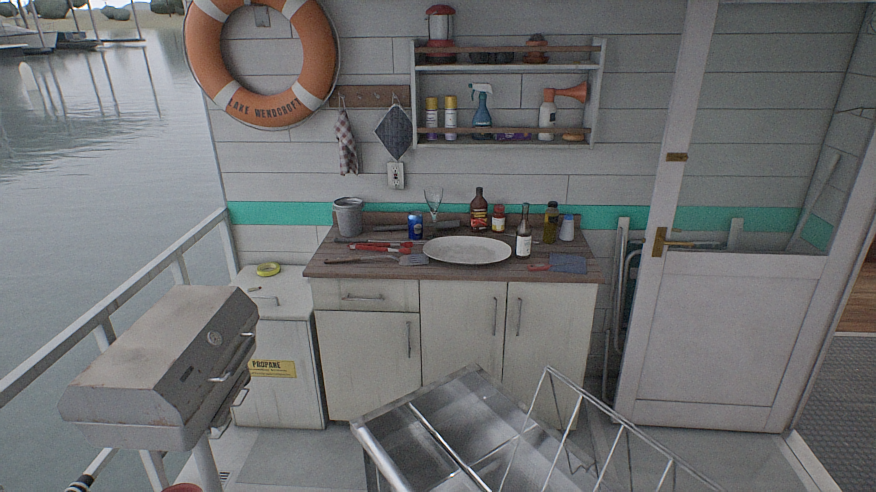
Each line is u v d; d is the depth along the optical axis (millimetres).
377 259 2017
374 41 2018
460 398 1625
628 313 2368
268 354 2179
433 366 2123
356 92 2027
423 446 1525
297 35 2028
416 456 1491
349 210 2158
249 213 2396
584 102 2064
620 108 2066
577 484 1316
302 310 2105
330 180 2293
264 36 2039
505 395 1502
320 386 2261
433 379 2154
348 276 1919
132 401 1150
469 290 1947
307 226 2404
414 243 2142
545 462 1411
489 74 2042
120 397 1147
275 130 2143
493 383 1551
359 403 2244
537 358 2066
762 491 2018
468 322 2012
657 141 2111
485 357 2083
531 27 1954
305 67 1989
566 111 2085
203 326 1352
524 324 1997
